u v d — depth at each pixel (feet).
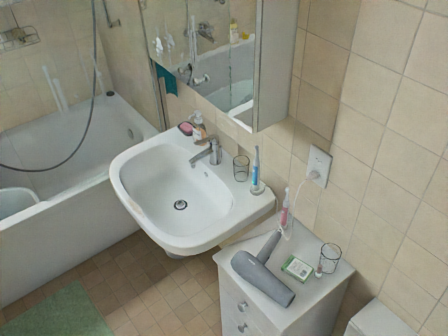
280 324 4.296
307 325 4.883
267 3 3.392
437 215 3.478
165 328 7.002
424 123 3.177
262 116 4.192
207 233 4.955
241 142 5.562
